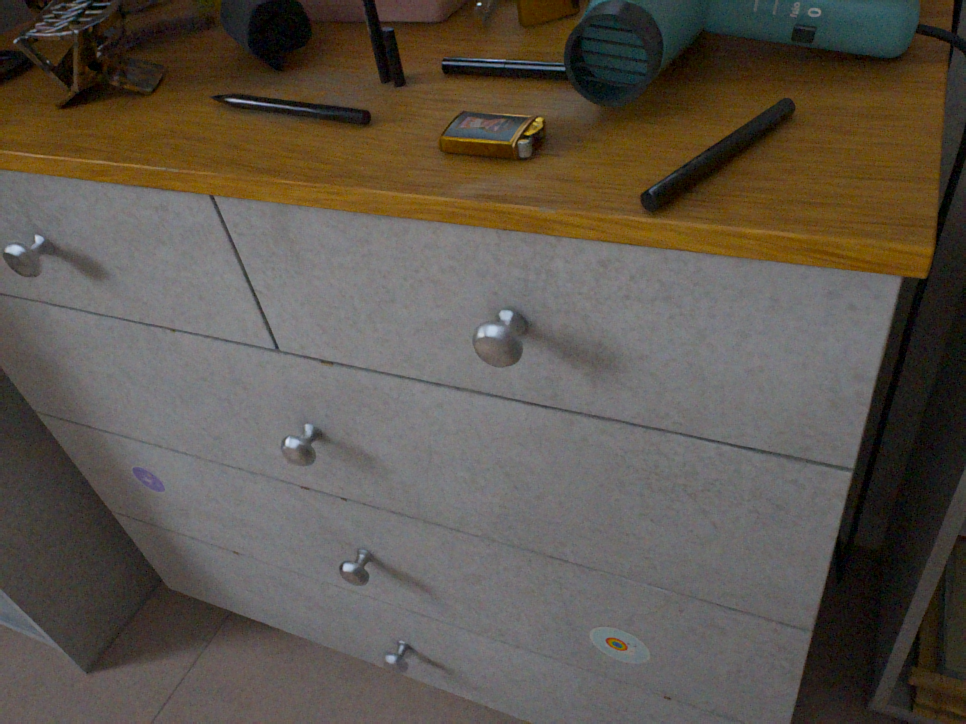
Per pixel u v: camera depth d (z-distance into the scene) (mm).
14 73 726
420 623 907
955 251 826
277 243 558
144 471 932
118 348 756
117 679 1180
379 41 576
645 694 798
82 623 1168
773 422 483
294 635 1193
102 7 633
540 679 877
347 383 640
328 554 881
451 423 619
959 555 1015
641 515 600
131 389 803
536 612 774
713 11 521
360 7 699
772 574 584
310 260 556
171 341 707
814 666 1051
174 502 961
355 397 649
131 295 682
